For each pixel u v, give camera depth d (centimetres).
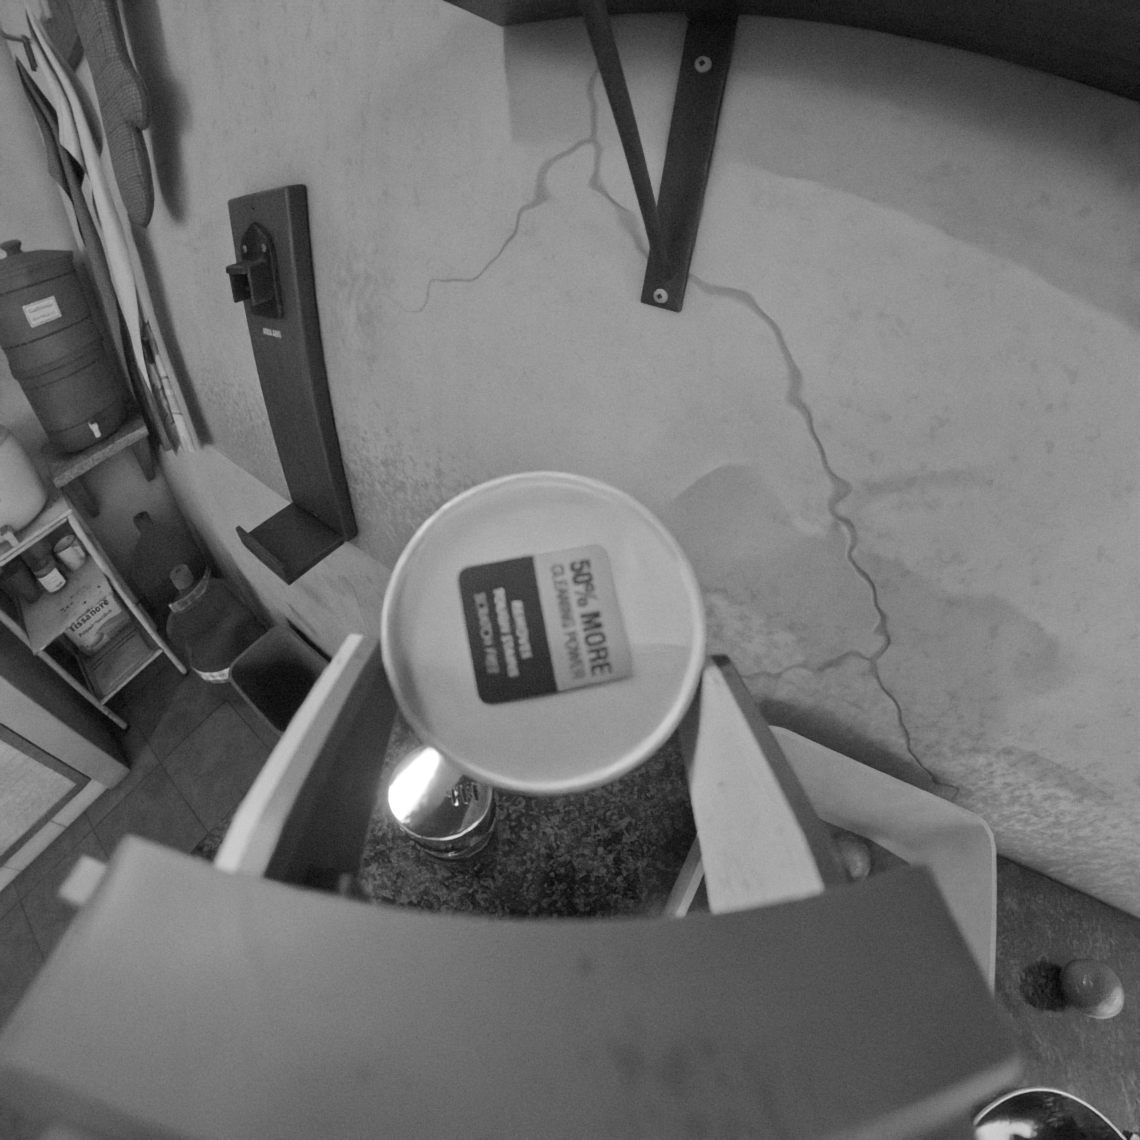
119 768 92.5
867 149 11.8
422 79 17.8
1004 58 7.0
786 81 11.6
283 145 24.8
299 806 5.1
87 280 74.0
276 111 22.8
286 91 21.3
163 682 120.4
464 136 19.6
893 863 28.6
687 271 19.4
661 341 22.9
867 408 18.9
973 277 12.5
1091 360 11.0
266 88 21.6
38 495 68.6
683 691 9.2
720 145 14.8
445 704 8.8
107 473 104.9
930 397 16.7
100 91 22.1
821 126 12.2
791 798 5.9
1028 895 24.8
